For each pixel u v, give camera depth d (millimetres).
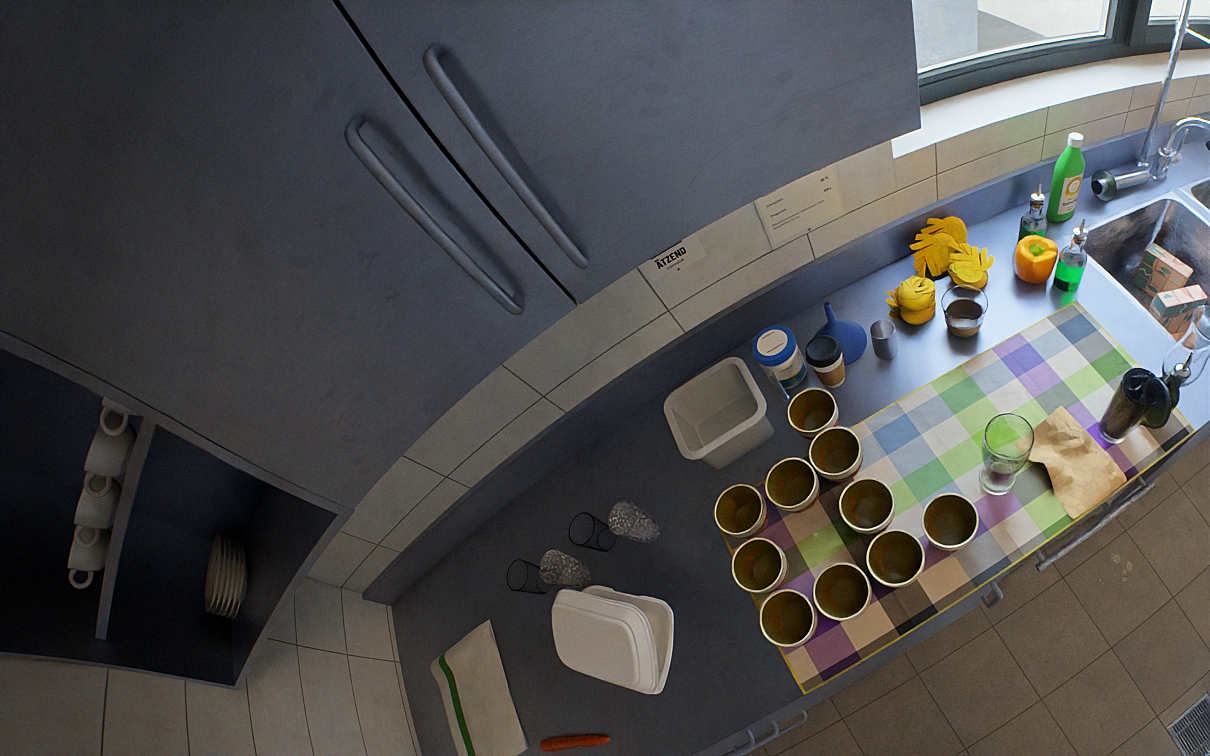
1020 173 965
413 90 153
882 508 808
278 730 343
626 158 310
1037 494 805
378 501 656
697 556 824
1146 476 1149
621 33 222
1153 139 1055
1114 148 1025
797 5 269
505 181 259
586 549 849
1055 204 978
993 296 961
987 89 877
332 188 152
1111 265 1203
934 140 809
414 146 185
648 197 351
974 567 773
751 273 858
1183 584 1556
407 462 658
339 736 500
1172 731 1389
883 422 880
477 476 810
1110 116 939
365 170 166
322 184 143
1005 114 832
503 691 753
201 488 258
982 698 1502
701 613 787
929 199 932
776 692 731
